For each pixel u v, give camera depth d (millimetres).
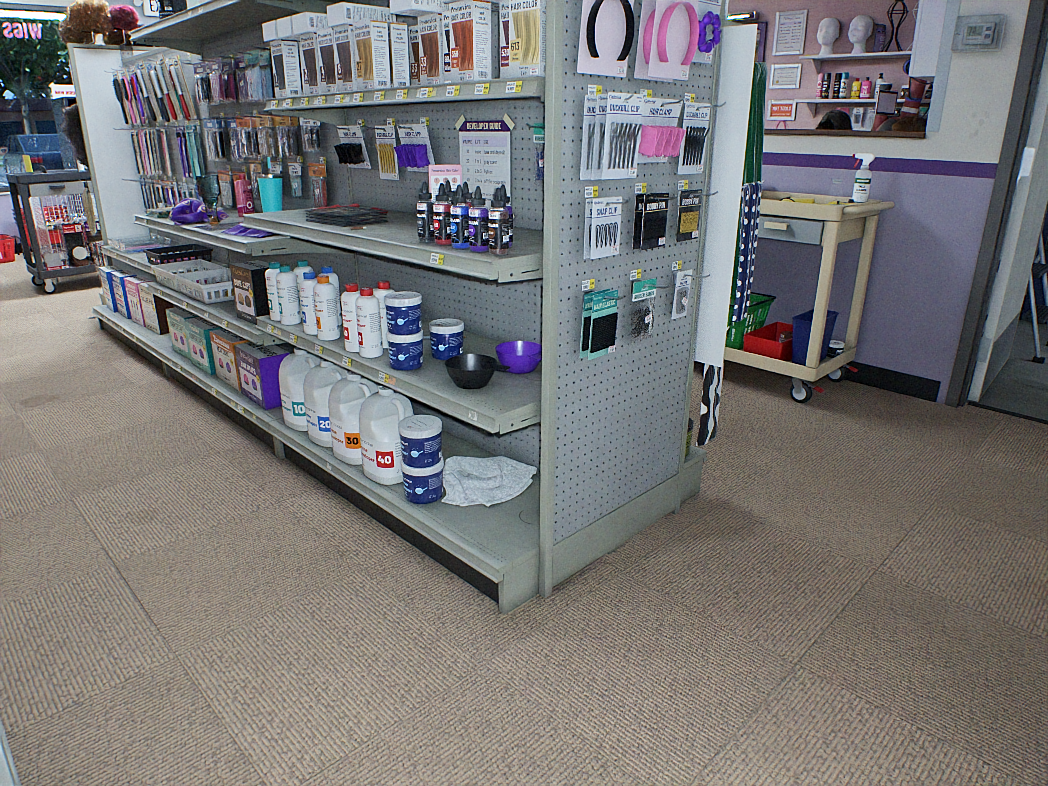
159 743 1298
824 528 2049
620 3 1333
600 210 1431
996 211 2663
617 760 1281
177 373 3184
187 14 2352
